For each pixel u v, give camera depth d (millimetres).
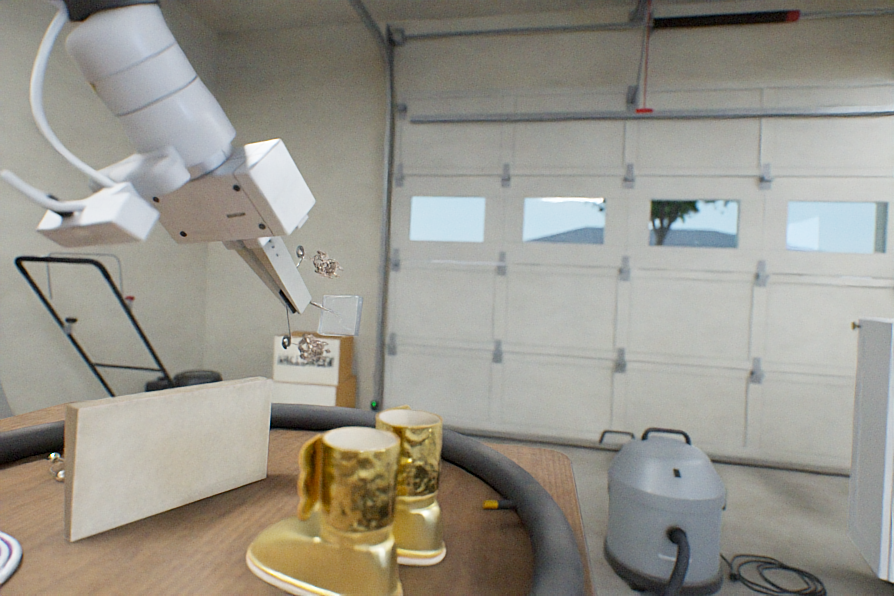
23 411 2280
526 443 2996
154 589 344
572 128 2967
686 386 2843
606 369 2930
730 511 2199
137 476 432
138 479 433
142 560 377
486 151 3069
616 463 1674
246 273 3439
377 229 3251
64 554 380
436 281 3132
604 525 2018
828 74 2735
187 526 429
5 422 683
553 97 2988
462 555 402
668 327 2862
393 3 3008
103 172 386
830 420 2700
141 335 2193
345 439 372
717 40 2845
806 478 2636
